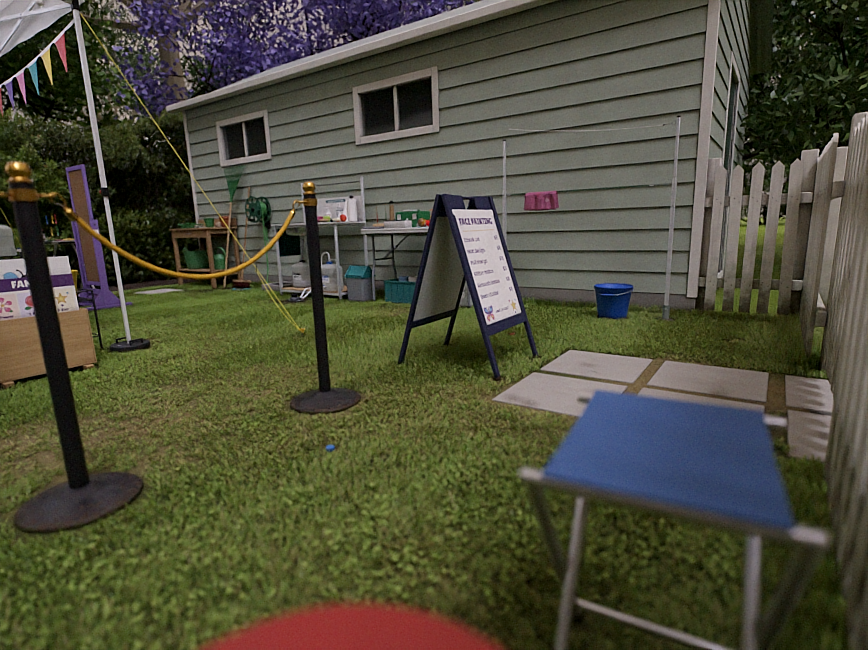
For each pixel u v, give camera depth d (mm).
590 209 4036
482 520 1248
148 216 7728
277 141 6011
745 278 3511
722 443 640
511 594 986
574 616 909
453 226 2332
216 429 1845
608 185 3923
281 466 1568
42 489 1476
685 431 679
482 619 938
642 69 3640
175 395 2266
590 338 3036
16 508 1376
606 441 656
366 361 2740
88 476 1395
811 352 2453
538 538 1159
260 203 6206
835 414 1226
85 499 1346
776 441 1600
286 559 1106
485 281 2465
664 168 3682
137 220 7352
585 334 3177
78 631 929
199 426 1917
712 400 1998
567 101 3984
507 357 2713
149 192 7813
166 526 1264
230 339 3421
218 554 1104
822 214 2339
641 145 3743
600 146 3913
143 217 7565
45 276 1262
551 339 3067
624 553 1110
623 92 3739
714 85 3544
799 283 3355
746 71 5582
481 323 2342
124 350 3154
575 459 606
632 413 746
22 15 3232
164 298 5717
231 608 967
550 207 3974
